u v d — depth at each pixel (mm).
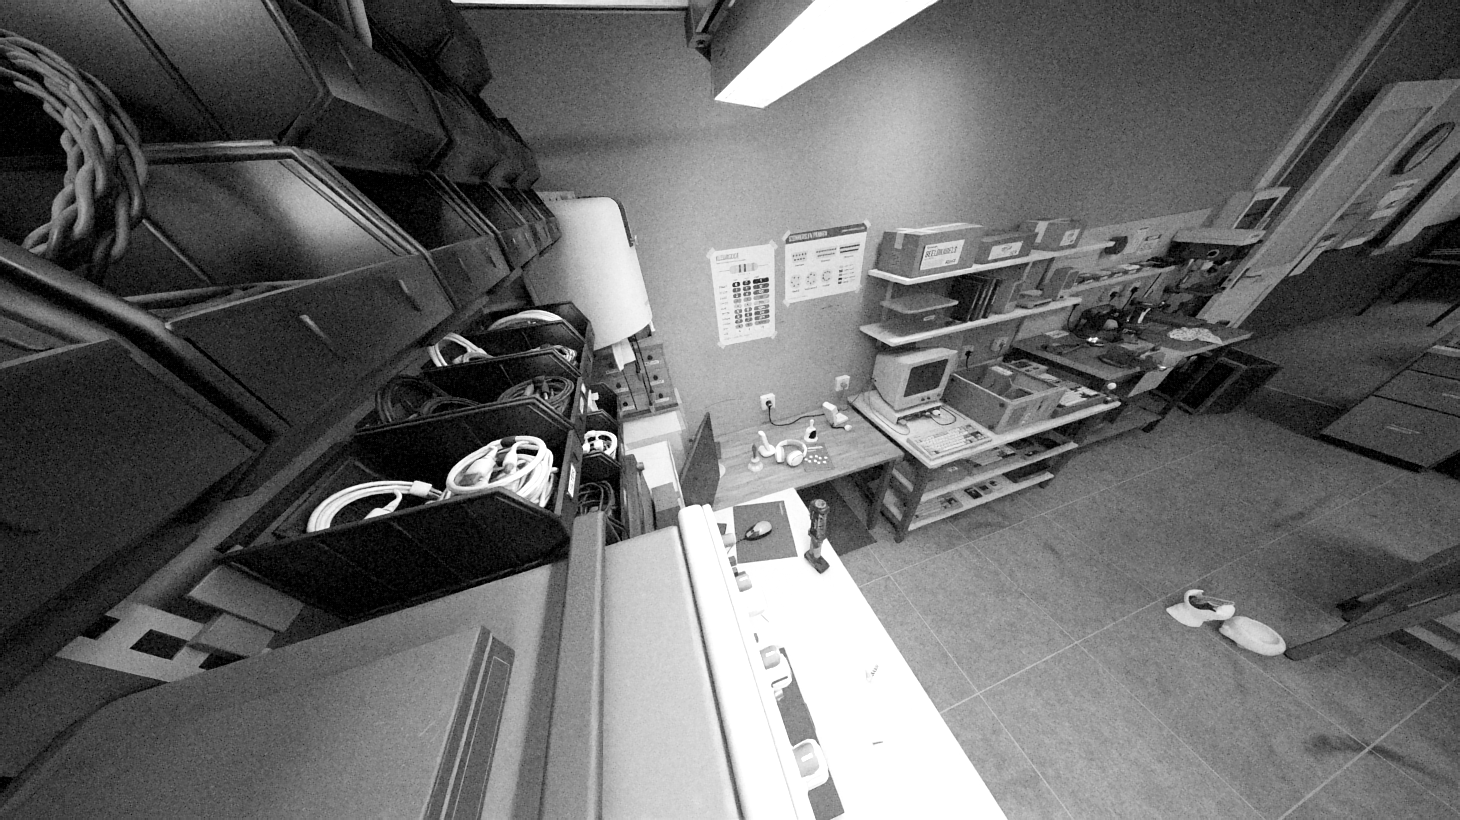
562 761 124
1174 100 1593
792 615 1074
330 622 368
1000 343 2194
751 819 119
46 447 61
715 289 1433
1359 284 3560
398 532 237
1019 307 1813
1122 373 1844
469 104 357
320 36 156
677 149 1119
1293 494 2067
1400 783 1134
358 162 200
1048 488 2266
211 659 216
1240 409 2750
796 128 1188
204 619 280
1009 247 1495
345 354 125
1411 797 1109
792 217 1360
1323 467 2212
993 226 1689
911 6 325
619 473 608
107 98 117
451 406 447
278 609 231
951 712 1380
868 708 871
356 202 167
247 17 136
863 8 334
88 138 108
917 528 2101
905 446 1678
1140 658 1471
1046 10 1217
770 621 1065
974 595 1746
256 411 93
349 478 299
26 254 68
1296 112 1876
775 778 126
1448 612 1086
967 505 2034
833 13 348
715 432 1914
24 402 60
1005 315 1737
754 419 1951
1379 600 1432
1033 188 1633
